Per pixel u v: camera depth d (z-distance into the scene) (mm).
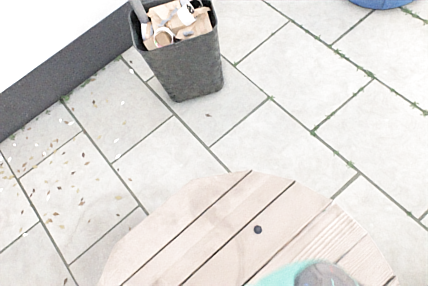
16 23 1631
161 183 1755
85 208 1774
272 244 1010
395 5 1901
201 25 1524
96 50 2017
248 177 1105
